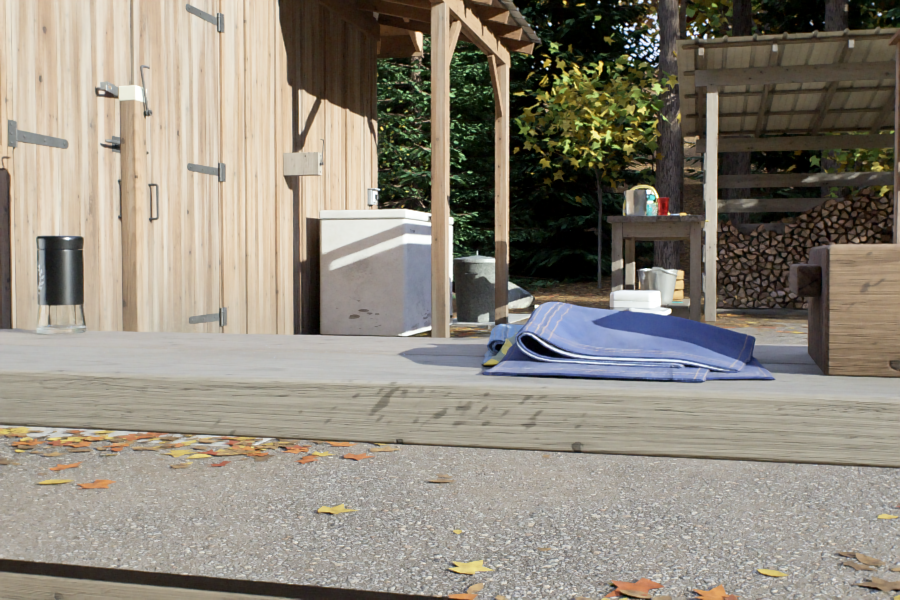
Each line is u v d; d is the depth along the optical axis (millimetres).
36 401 667
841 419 540
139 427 648
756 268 9863
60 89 3948
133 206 3186
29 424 670
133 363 709
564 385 583
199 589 814
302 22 6290
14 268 3668
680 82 8962
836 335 627
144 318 3229
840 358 627
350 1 7121
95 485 2264
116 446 2743
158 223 4670
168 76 4748
